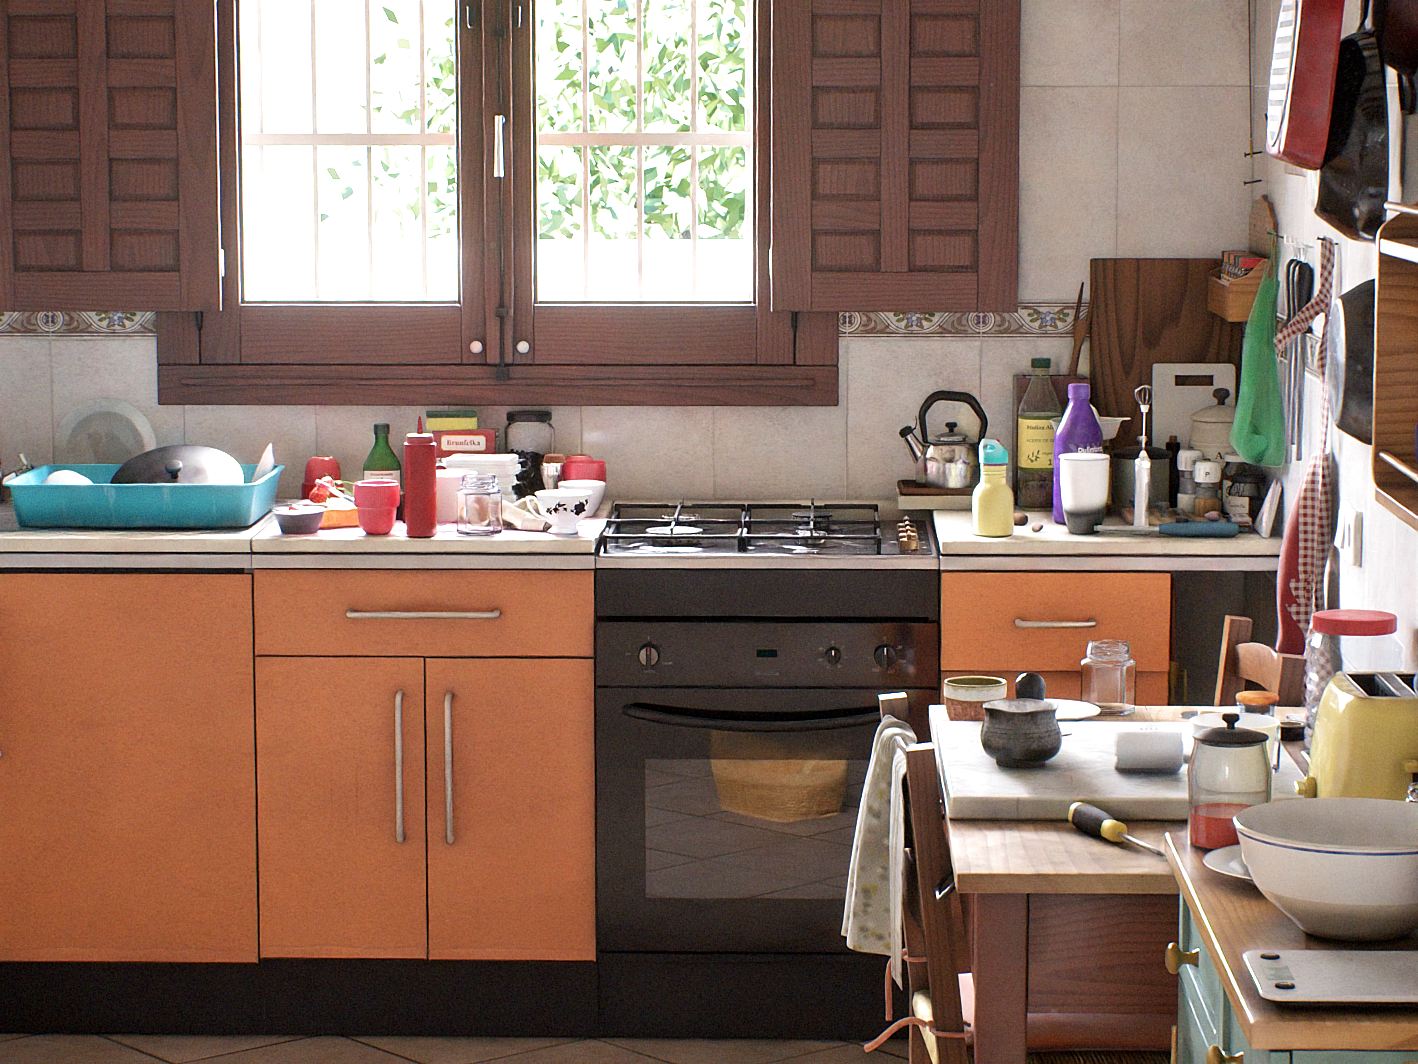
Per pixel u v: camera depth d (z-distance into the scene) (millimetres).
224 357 6806
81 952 6364
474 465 6588
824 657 6236
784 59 6656
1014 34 6608
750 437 6818
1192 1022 3854
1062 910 4181
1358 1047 3176
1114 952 4185
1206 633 6836
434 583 6264
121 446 6857
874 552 6247
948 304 6681
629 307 6771
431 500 6248
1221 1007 3570
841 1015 6382
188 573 6280
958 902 5230
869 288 6692
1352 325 4867
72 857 6344
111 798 6329
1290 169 5902
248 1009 6414
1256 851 3463
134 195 6721
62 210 6714
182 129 6704
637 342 6778
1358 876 3400
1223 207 6737
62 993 6421
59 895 6353
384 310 6786
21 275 6726
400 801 6275
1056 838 4339
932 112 6644
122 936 6359
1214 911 3602
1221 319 6734
